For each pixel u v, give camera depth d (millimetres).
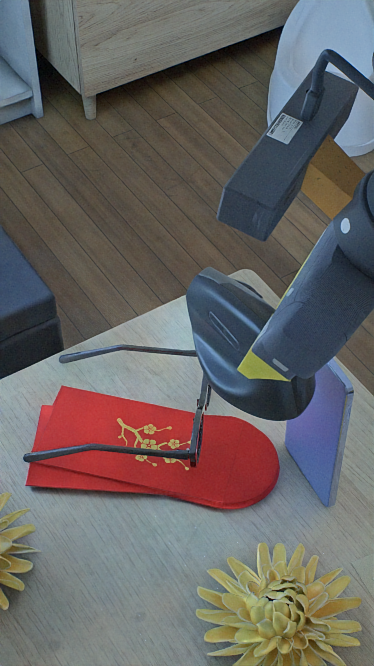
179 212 2248
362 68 2433
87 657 805
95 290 2098
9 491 905
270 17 2494
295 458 916
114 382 983
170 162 2358
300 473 915
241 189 561
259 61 2612
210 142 2403
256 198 558
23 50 2354
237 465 908
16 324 997
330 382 793
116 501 897
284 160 579
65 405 947
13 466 922
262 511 890
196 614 809
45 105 2500
